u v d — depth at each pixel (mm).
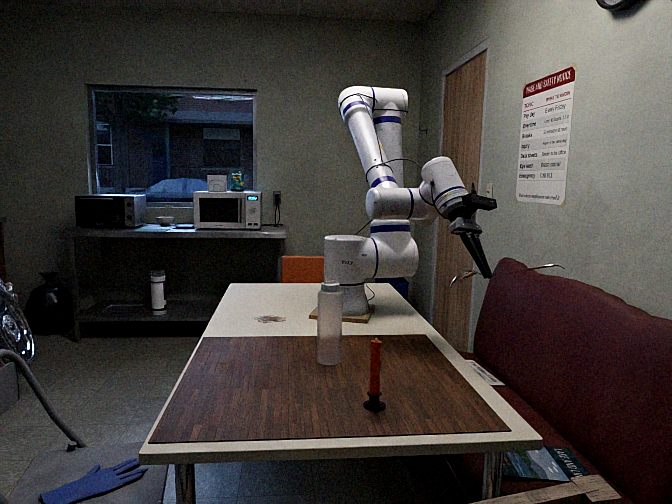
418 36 4052
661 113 1458
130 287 4142
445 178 1385
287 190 4145
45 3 3726
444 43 3495
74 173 3954
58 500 1152
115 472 1272
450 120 3412
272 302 2009
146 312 3751
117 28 3816
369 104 1821
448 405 1101
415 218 1517
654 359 1300
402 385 1206
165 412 1041
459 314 3221
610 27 1690
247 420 1015
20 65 3788
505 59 2515
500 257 2571
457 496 1921
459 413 1063
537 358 1827
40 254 4027
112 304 3900
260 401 1103
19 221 3969
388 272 1815
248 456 908
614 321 1493
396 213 1475
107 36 3818
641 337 1370
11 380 1306
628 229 1602
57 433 2327
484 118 2784
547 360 1765
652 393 1277
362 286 1806
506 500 459
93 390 2809
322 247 4251
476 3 2901
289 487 1959
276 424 1000
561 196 1996
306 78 4017
